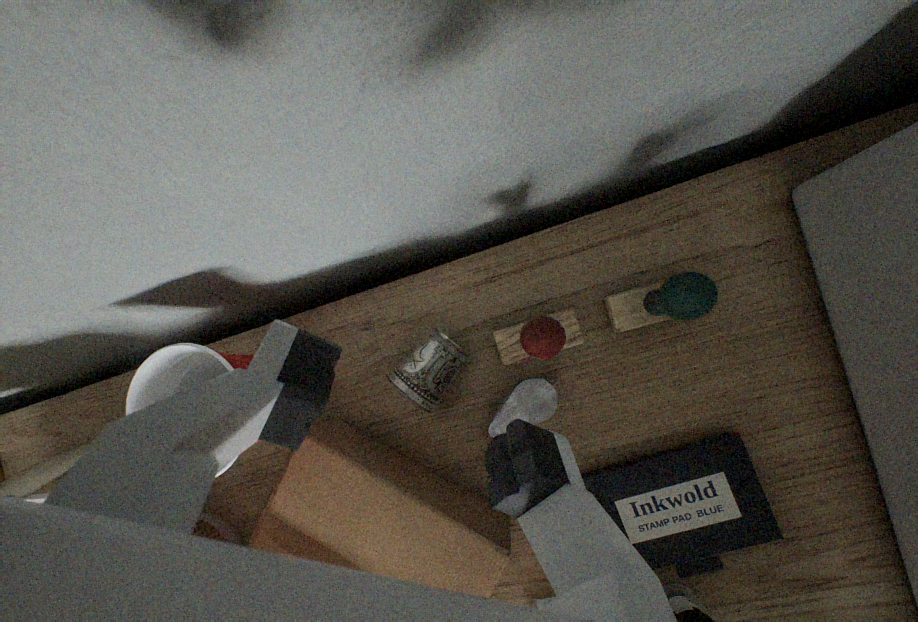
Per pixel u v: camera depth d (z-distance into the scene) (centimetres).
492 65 12.5
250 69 10.1
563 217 33.3
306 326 32.1
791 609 25.3
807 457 25.1
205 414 5.4
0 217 12.9
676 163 27.8
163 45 8.8
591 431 27.8
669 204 26.7
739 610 25.9
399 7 9.6
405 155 16.3
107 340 30.2
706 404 26.3
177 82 9.9
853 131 24.6
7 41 7.8
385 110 13.2
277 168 14.7
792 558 25.3
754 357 25.7
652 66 15.2
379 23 9.9
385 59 11.0
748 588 25.8
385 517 25.1
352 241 24.4
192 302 27.1
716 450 25.0
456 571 24.1
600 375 27.6
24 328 23.0
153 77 9.5
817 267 23.9
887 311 20.3
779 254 25.4
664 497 25.6
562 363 28.1
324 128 13.2
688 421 26.5
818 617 25.1
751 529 24.6
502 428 27.0
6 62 8.2
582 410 27.9
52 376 36.6
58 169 11.6
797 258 25.2
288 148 13.7
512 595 28.9
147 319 28.0
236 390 6.0
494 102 14.5
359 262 29.2
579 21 11.8
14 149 10.4
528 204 27.3
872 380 22.2
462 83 13.0
